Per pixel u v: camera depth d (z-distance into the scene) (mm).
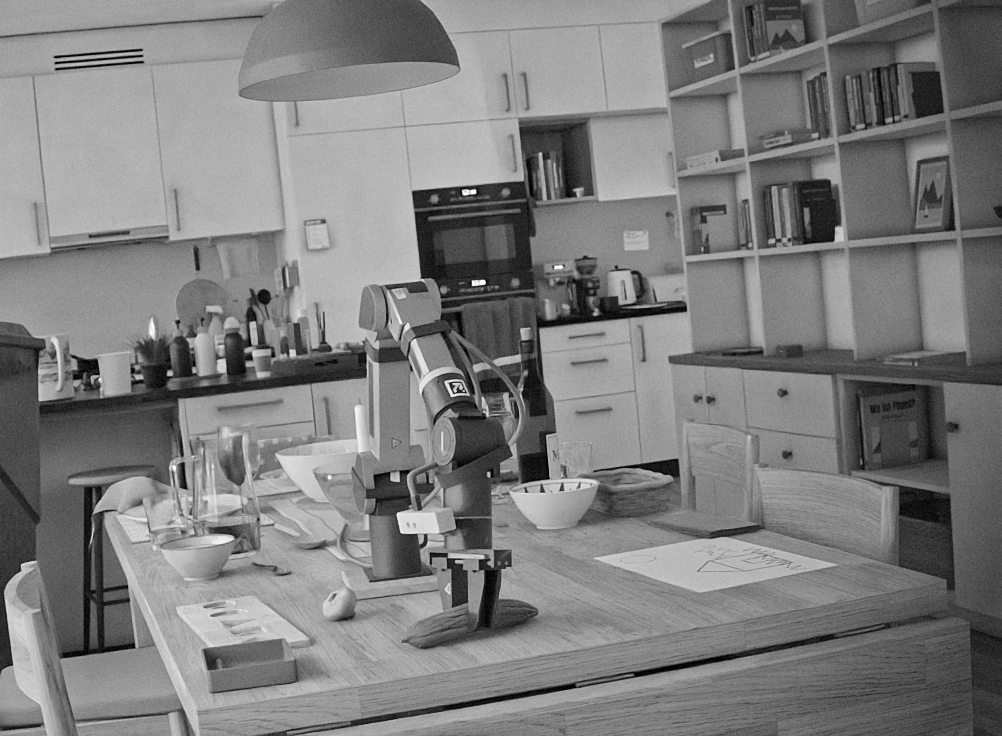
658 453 7447
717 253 5419
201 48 7281
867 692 1601
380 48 2250
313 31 2268
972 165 3934
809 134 4886
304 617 1882
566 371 7341
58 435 5004
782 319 5136
